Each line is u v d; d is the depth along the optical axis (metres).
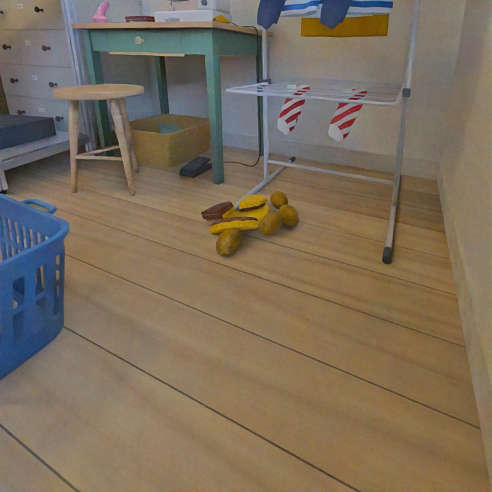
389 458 0.432
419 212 1.126
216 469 0.416
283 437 0.453
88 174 1.382
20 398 0.493
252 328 0.631
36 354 0.565
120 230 0.960
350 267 0.822
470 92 0.916
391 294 0.732
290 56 1.584
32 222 0.640
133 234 0.941
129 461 0.421
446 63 1.314
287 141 1.696
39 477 0.403
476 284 0.622
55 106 1.669
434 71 1.339
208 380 0.528
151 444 0.440
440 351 0.593
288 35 1.562
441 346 0.603
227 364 0.557
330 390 0.518
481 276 0.595
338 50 1.480
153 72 1.978
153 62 1.958
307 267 0.817
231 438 0.450
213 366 0.552
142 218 1.033
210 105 1.227
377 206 1.162
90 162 1.528
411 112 1.416
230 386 0.520
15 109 1.831
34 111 1.758
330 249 0.896
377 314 0.674
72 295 0.702
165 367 0.548
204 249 0.880
